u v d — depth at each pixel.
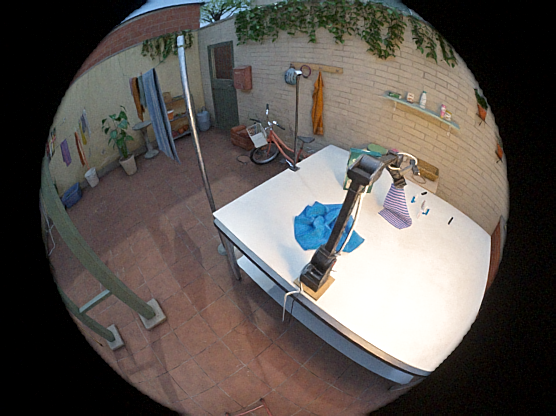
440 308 0.664
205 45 3.212
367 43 1.474
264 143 2.676
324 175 1.506
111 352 0.943
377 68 1.579
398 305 0.741
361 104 1.946
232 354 1.236
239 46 2.674
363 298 0.797
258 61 2.611
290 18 1.821
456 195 1.537
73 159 2.489
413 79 1.366
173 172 3.118
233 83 3.267
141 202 2.571
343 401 0.845
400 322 0.675
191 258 1.918
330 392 0.946
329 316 0.753
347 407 0.774
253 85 2.960
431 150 1.593
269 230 1.121
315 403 0.875
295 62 2.202
